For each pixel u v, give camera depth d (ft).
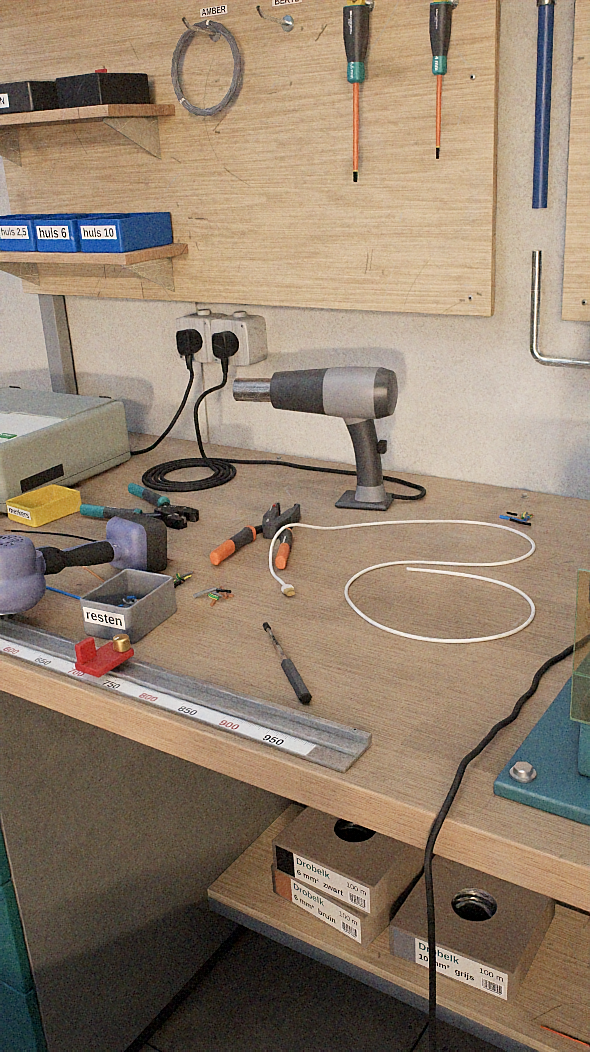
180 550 4.262
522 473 4.736
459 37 4.034
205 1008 5.534
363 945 5.007
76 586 3.966
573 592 3.669
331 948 5.042
